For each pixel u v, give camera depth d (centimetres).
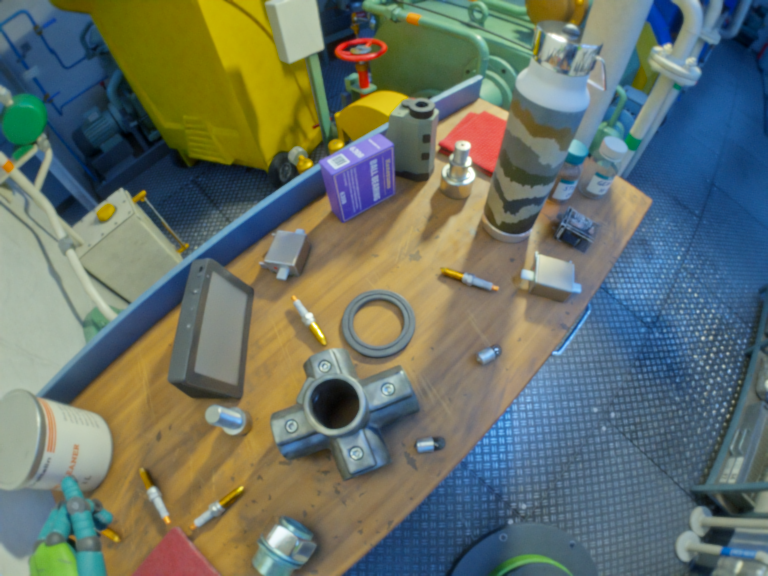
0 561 18.8
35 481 22.7
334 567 28.2
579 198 48.9
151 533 29.2
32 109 60.7
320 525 30.2
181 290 42.0
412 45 112.3
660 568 81.1
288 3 80.9
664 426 105.6
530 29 95.4
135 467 32.8
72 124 177.3
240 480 32.4
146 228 110.4
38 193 69.5
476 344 38.7
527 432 110.3
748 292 129.5
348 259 45.0
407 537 96.4
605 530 91.2
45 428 24.6
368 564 92.6
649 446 103.0
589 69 23.3
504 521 96.7
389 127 44.3
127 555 27.7
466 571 86.4
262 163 150.7
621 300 132.0
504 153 34.7
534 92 26.6
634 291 133.7
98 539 18.7
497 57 91.5
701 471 95.2
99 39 124.4
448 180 46.9
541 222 46.8
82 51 150.5
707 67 267.5
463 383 36.7
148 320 40.4
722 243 144.6
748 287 130.9
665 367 116.5
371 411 29.6
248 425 34.3
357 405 36.1
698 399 108.6
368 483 32.2
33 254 70.8
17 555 21.5
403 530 97.5
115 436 34.5
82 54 151.9
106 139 168.2
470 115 58.4
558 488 100.1
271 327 40.9
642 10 33.6
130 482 31.9
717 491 79.6
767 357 100.2
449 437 34.0
